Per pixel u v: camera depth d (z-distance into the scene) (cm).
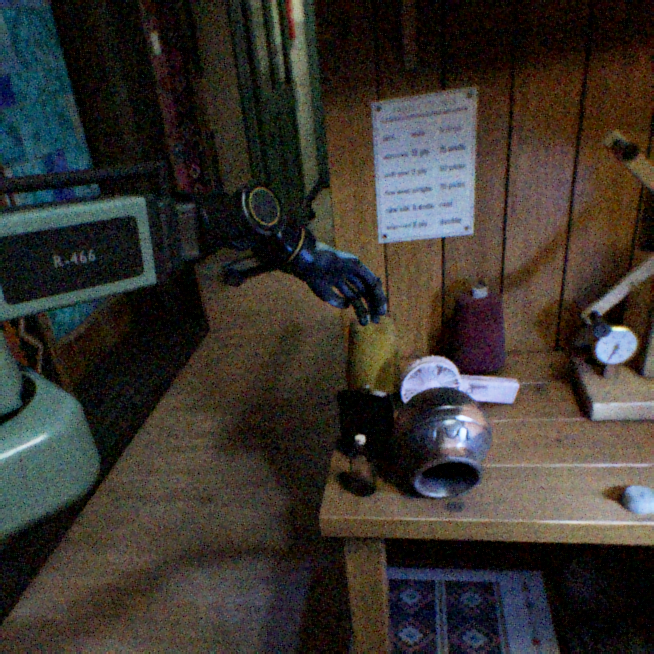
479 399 115.6
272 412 277.8
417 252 126.2
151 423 287.2
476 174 116.1
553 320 127.7
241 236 79.0
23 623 191.5
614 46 101.5
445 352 136.6
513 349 132.9
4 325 206.3
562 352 129.7
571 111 107.6
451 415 90.2
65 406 60.1
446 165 116.3
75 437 59.5
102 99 314.2
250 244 80.8
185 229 71.4
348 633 168.7
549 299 125.6
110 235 63.7
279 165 466.2
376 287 92.1
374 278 91.8
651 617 134.2
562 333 128.7
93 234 62.4
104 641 180.2
